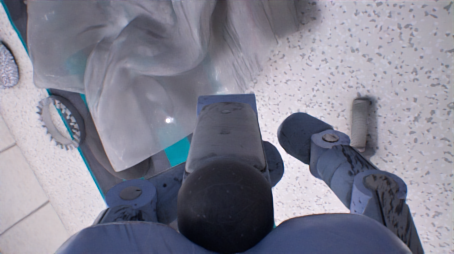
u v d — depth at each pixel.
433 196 0.310
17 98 0.538
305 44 0.306
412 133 0.296
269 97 0.343
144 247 0.062
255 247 0.066
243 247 0.069
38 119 0.506
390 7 0.266
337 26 0.288
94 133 0.469
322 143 0.160
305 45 0.306
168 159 0.442
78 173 0.547
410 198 0.321
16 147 0.593
